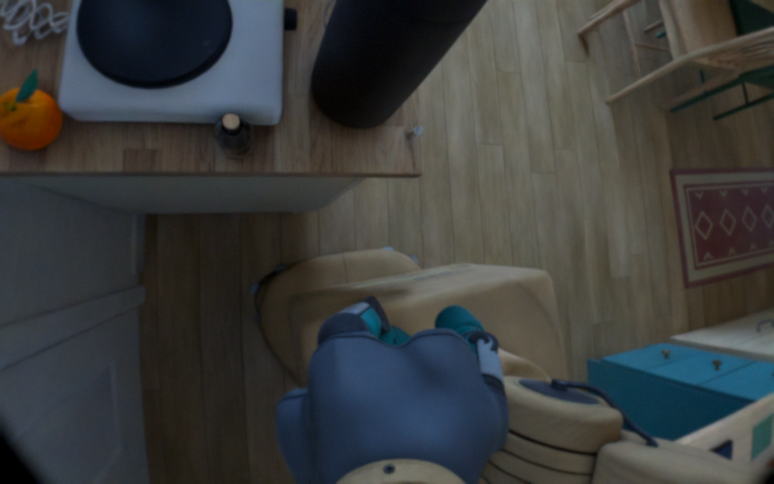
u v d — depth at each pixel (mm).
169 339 1192
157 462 1121
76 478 641
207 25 418
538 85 1767
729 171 2116
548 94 1778
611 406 331
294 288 1084
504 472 308
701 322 1895
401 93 407
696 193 1995
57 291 673
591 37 1918
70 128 425
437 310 521
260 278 1303
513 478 301
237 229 1302
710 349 1515
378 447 140
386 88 387
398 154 545
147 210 1044
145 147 449
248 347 1260
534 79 1765
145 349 1165
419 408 155
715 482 236
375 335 200
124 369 1007
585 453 296
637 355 1561
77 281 760
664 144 1973
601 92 1882
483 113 1657
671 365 1393
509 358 420
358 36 326
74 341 730
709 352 1479
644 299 1790
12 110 357
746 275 2061
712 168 2071
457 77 1643
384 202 1470
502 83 1708
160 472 1119
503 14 1766
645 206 1869
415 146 554
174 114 418
